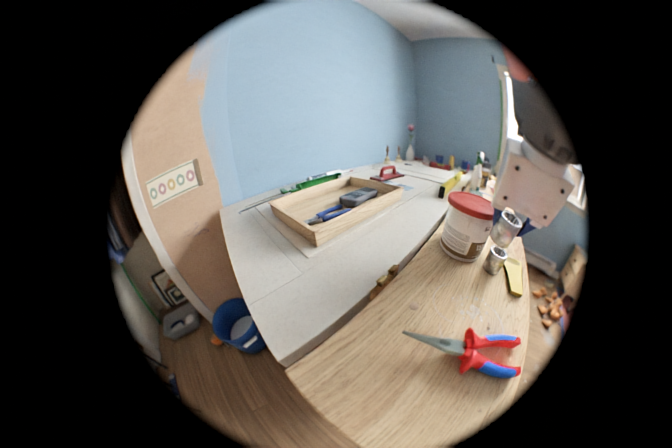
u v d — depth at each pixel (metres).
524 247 1.117
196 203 0.542
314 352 0.167
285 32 0.401
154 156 0.304
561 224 0.674
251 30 0.286
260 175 0.742
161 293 0.743
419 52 1.036
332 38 0.578
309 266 0.319
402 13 0.504
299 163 0.877
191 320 0.752
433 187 0.752
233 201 0.684
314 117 0.813
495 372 0.087
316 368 0.148
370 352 0.165
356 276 0.285
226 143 0.552
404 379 0.129
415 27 0.688
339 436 0.335
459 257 0.286
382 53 0.872
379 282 0.266
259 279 0.278
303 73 0.627
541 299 0.694
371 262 0.315
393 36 0.824
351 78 0.836
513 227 0.157
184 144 0.402
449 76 1.017
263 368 0.644
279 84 0.582
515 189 0.120
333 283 0.273
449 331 0.172
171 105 0.264
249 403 0.425
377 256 0.329
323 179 0.762
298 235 0.411
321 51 0.602
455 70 0.925
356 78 0.860
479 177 0.611
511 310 0.164
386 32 0.757
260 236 0.410
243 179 0.684
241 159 0.638
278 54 0.474
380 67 0.938
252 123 0.598
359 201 0.532
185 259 0.553
